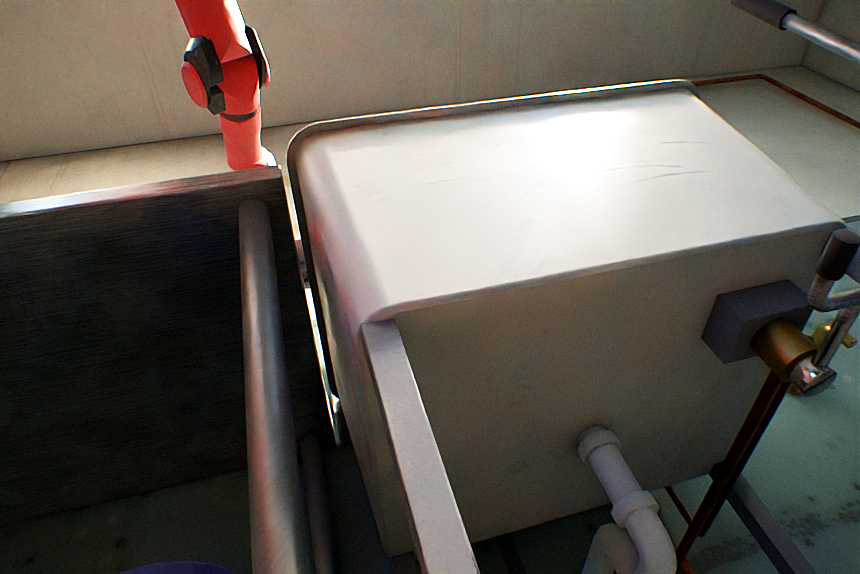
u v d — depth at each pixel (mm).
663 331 672
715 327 671
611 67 2550
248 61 996
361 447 790
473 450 712
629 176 701
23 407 873
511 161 722
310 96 2265
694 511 1040
